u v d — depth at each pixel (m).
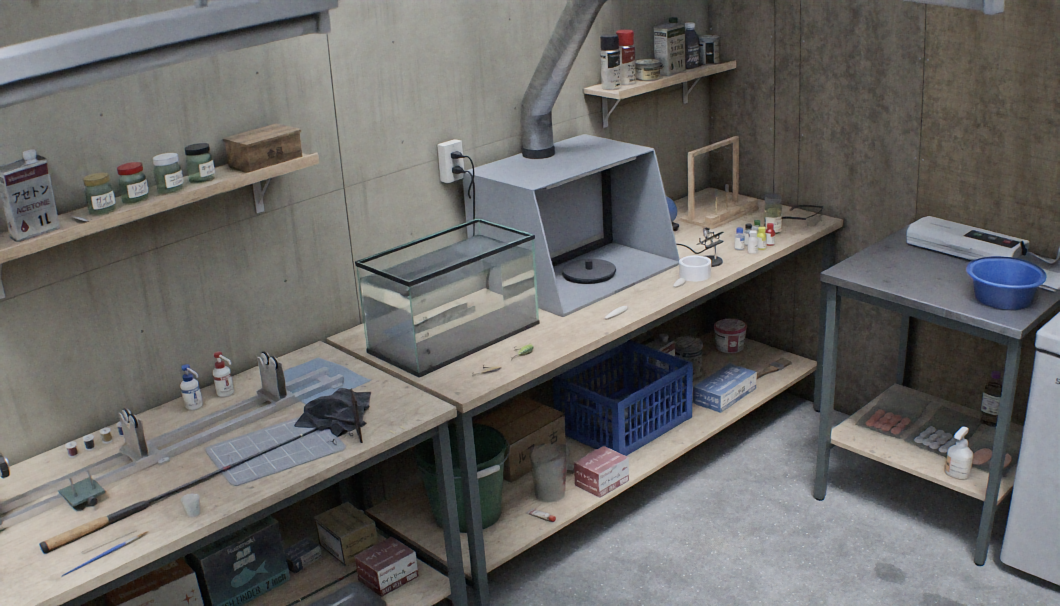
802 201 4.106
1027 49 3.257
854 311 4.094
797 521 3.647
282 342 3.187
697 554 3.521
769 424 4.246
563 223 3.686
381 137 3.242
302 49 2.972
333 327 3.303
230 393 2.974
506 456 3.581
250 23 1.260
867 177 3.863
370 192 3.268
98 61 1.170
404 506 3.515
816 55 3.846
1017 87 3.328
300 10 1.302
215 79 2.812
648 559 3.515
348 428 2.777
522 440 3.599
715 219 3.961
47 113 2.513
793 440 4.126
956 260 3.449
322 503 3.448
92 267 2.707
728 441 4.151
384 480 3.608
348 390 2.944
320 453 2.670
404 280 2.917
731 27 4.072
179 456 2.687
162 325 2.895
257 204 3.000
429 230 3.466
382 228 3.335
